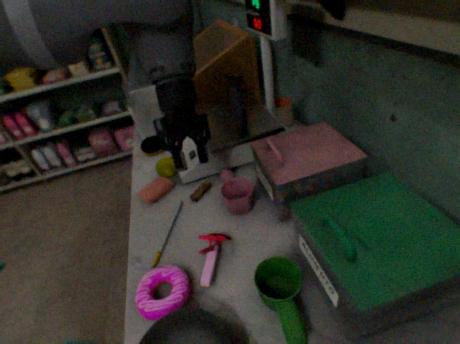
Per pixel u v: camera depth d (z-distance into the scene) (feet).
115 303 4.694
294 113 3.224
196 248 1.914
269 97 2.692
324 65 2.294
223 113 2.543
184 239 1.996
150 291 1.619
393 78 1.620
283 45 2.953
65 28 1.329
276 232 1.908
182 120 1.619
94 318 4.543
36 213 7.056
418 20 1.359
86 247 5.829
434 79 1.369
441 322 1.324
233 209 2.048
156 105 3.075
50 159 7.693
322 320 1.418
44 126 7.132
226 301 1.581
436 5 1.251
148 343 1.339
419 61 1.420
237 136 2.366
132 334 1.522
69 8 1.284
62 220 6.662
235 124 2.420
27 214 7.087
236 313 1.518
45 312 4.781
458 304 1.372
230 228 2.005
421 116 1.510
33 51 1.373
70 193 7.508
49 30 1.325
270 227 1.951
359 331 1.306
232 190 2.199
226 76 2.172
